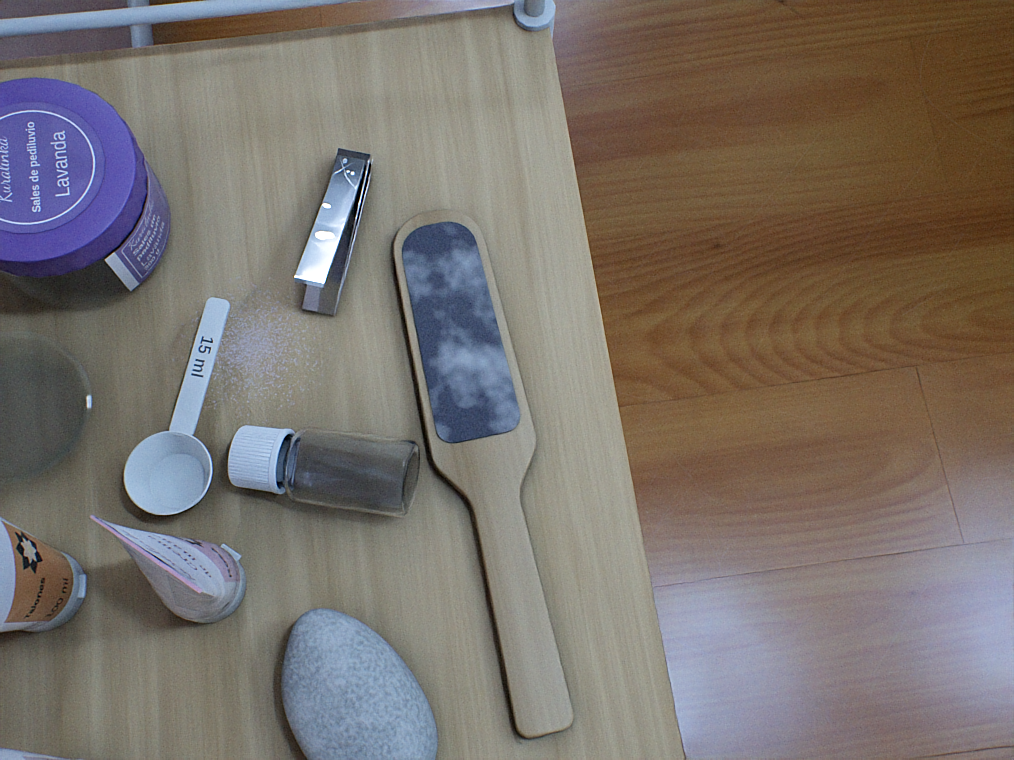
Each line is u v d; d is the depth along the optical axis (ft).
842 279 4.435
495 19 2.106
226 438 1.895
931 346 4.367
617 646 1.813
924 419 4.291
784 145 4.582
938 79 4.661
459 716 1.783
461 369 1.899
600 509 1.869
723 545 4.159
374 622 1.818
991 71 4.671
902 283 4.432
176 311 1.952
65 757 1.764
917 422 4.288
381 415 1.907
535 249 1.989
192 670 1.797
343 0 1.979
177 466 1.877
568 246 1.991
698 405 4.296
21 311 1.949
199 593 1.540
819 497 4.209
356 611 1.823
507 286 1.970
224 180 2.016
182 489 1.867
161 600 1.713
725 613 4.095
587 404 1.916
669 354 4.348
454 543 1.852
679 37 4.705
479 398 1.886
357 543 1.851
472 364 1.902
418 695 1.742
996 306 4.411
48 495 1.867
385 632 1.815
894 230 4.490
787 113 4.619
